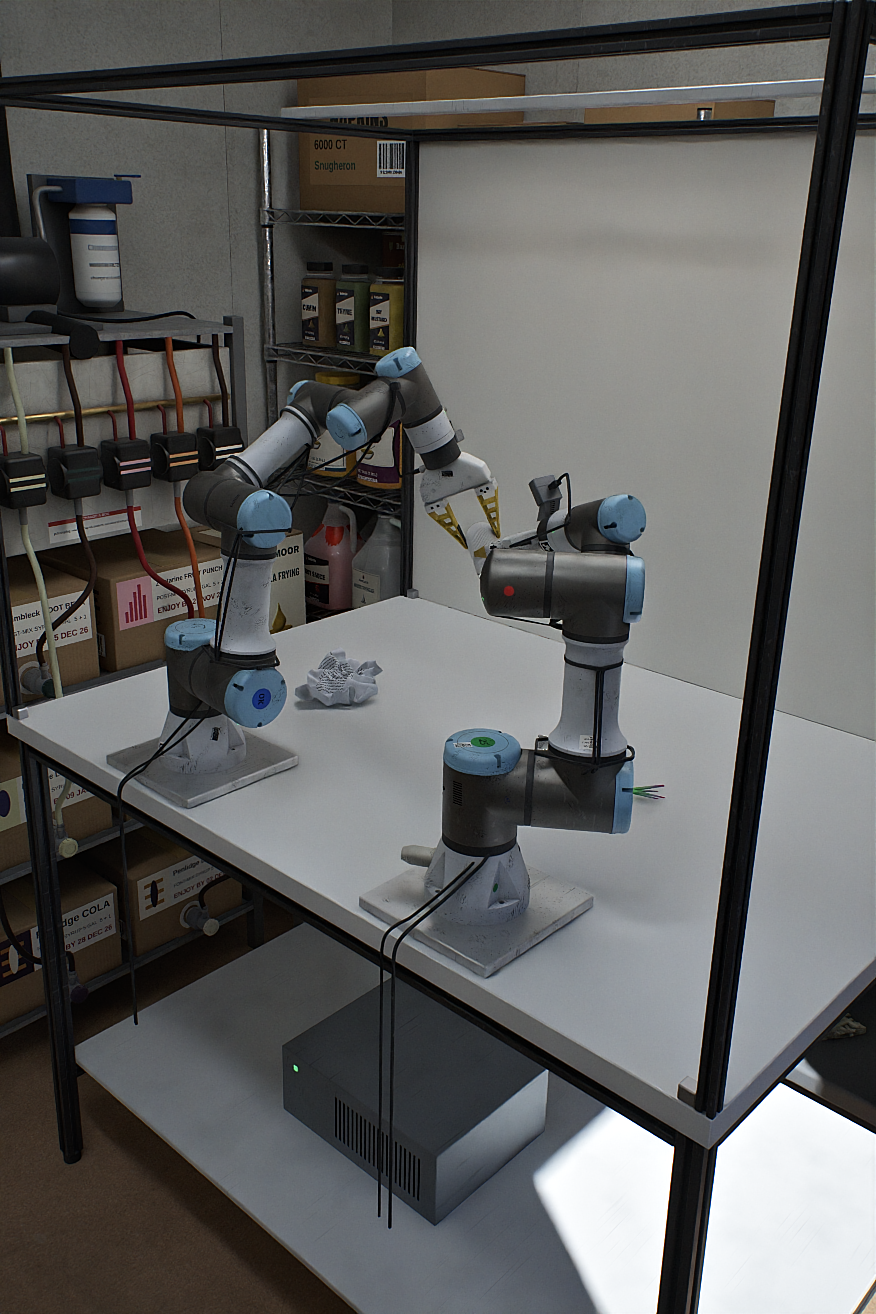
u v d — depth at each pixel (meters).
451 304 2.308
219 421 2.422
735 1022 1.248
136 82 1.318
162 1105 2.078
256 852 1.546
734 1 2.457
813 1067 2.294
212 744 1.716
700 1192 1.164
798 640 1.974
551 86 2.793
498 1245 1.818
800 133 1.773
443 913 1.384
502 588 1.274
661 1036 1.223
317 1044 2.032
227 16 2.709
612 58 2.671
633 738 1.909
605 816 1.326
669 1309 1.237
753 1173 1.967
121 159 2.605
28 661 2.237
